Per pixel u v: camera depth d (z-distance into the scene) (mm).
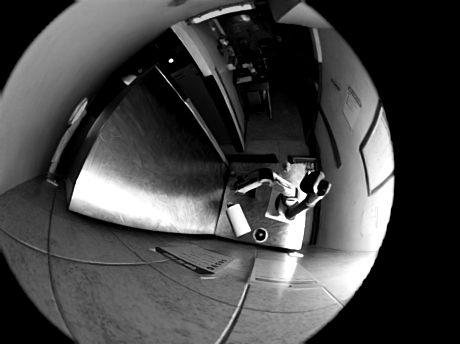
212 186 943
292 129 1798
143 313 72
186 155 660
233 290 163
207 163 860
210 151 893
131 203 406
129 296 94
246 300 124
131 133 394
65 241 128
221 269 279
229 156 2307
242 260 393
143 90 409
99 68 385
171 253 335
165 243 435
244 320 72
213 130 2040
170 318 75
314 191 231
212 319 80
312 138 1280
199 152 767
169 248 382
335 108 509
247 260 397
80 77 257
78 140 998
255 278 217
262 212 891
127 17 117
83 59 164
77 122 953
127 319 53
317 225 918
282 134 1886
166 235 595
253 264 344
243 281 205
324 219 797
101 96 1404
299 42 1316
